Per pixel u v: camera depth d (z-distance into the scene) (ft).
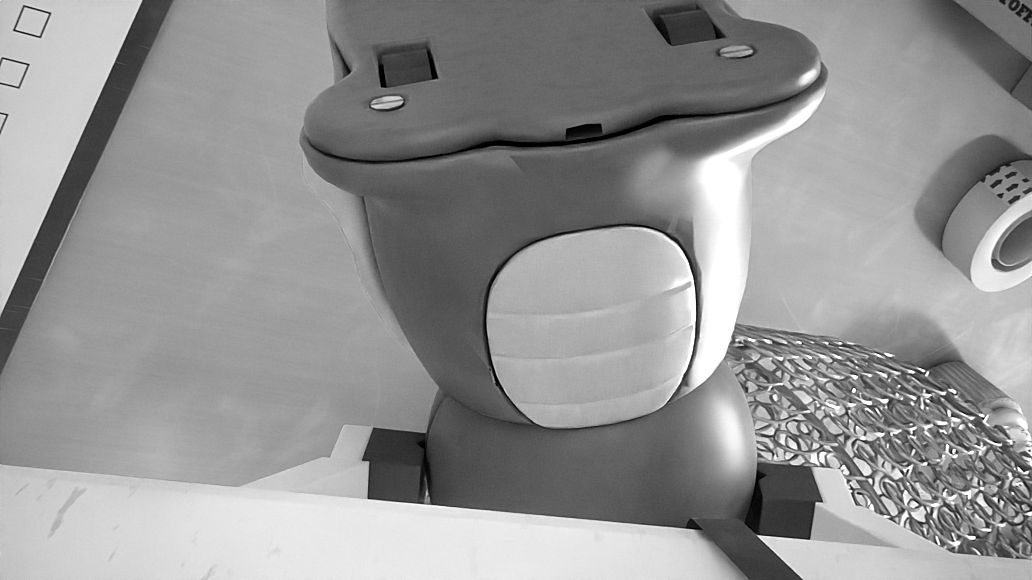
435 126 0.620
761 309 1.971
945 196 1.995
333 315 1.621
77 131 1.311
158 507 0.624
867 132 1.833
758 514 0.765
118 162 1.369
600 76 0.651
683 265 0.669
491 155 0.620
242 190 1.455
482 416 0.730
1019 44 1.612
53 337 1.466
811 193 1.860
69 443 1.566
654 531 0.641
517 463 0.714
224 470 1.701
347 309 1.625
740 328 1.772
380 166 0.619
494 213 0.641
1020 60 1.878
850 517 0.735
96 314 1.472
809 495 0.761
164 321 1.517
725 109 0.625
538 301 0.662
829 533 0.744
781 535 0.761
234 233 1.485
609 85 0.640
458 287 0.675
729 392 0.749
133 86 1.313
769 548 0.613
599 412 0.696
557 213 0.635
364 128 0.627
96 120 1.317
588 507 0.706
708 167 0.645
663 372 0.695
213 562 0.584
